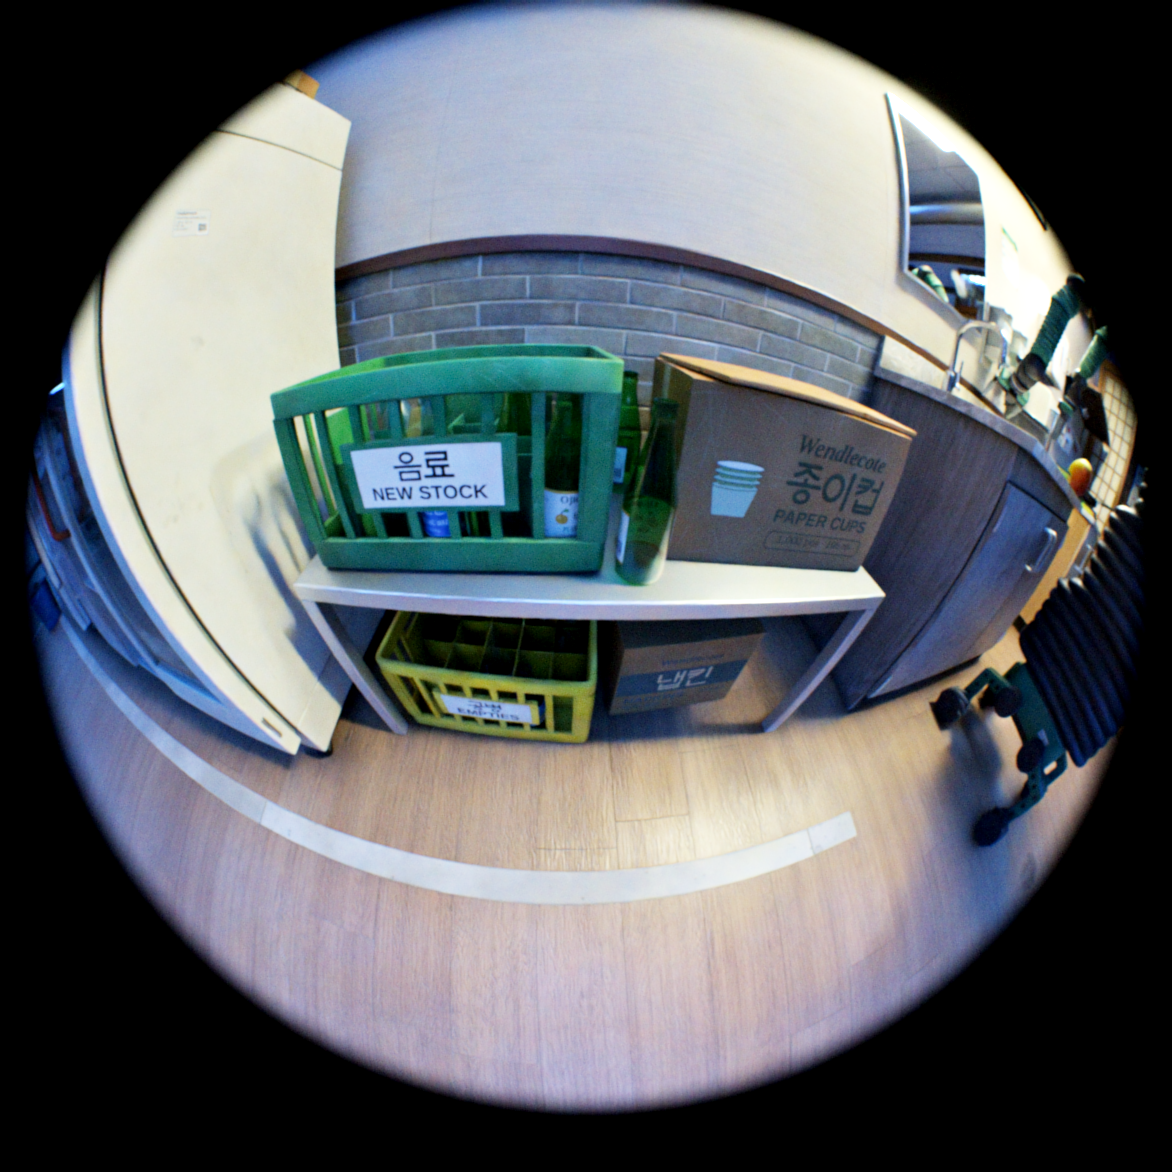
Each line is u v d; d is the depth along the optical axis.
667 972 0.265
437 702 0.612
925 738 0.584
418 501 0.346
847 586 0.433
